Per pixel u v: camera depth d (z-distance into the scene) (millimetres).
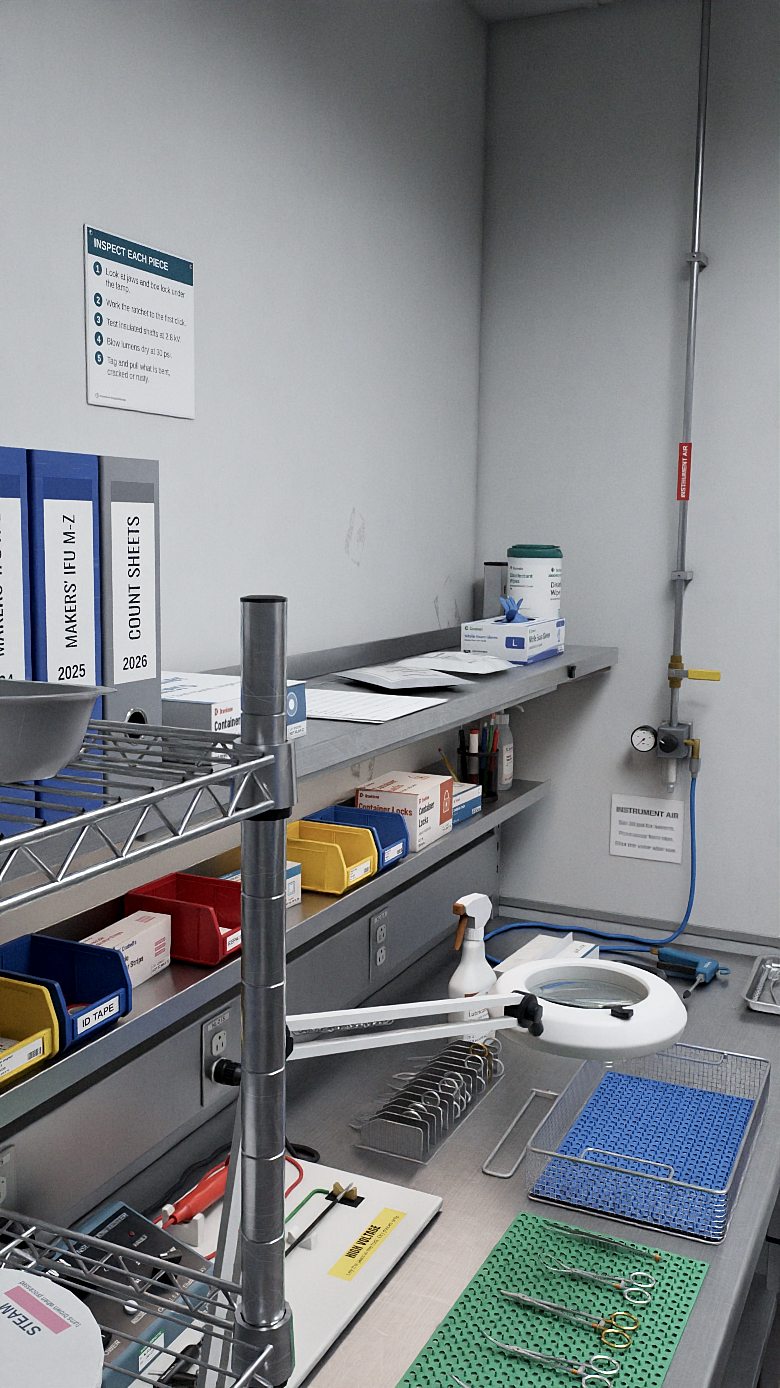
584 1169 1499
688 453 2352
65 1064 1180
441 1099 1726
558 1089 1839
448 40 2312
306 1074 1877
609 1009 1252
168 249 1576
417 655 2268
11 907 471
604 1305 1329
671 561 2443
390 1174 1592
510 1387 1201
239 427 1756
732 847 2456
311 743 1341
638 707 2506
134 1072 1480
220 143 1664
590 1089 1841
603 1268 1393
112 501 1013
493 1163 1623
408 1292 1347
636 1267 1397
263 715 656
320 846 1736
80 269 1427
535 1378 1211
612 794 2549
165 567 1618
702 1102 1791
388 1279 1370
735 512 2379
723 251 2333
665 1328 1290
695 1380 1214
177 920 1460
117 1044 1253
